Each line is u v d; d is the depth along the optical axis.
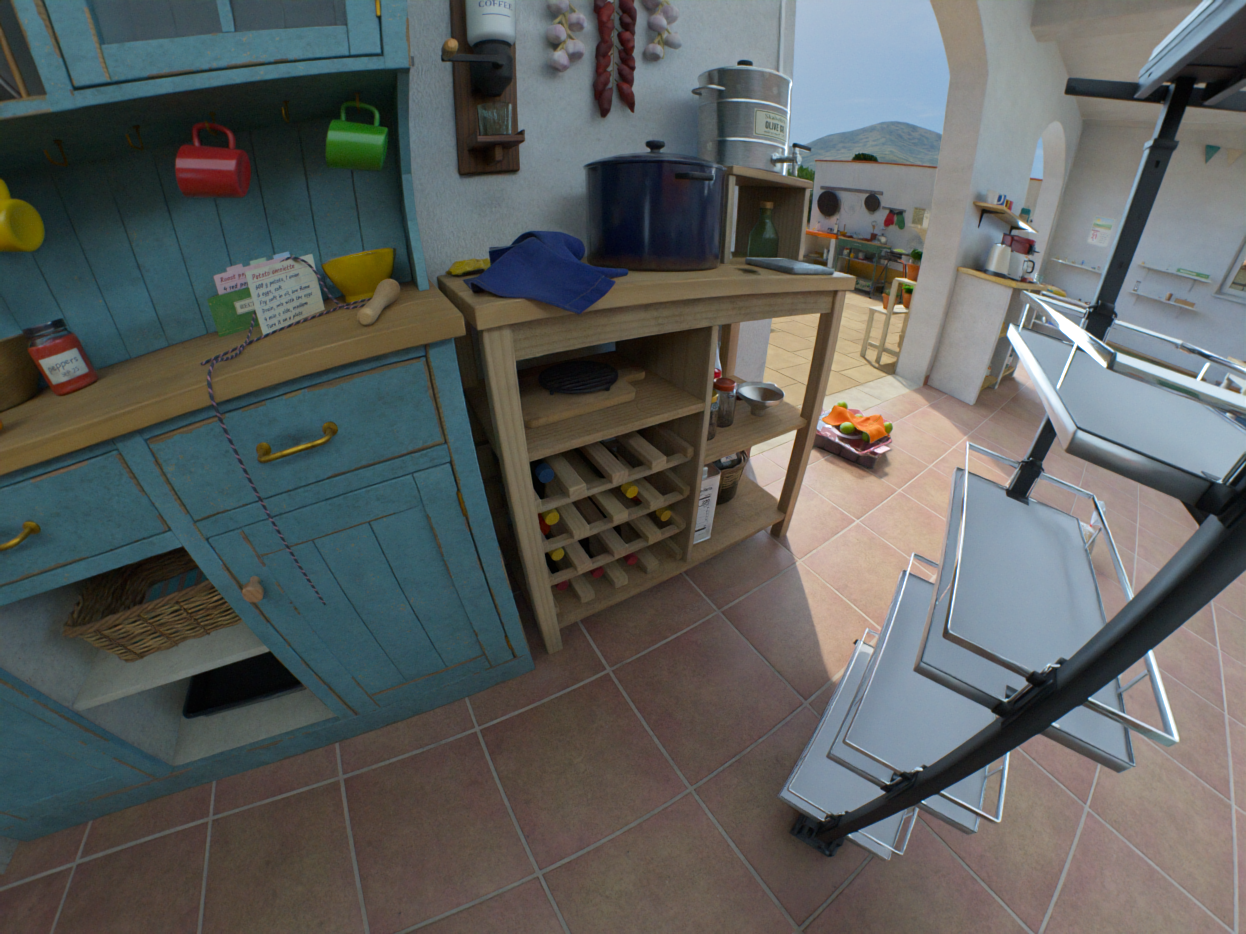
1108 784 0.542
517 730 0.842
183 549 0.675
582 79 0.759
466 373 0.941
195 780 0.567
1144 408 0.232
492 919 0.498
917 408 2.300
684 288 0.681
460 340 0.895
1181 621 0.147
